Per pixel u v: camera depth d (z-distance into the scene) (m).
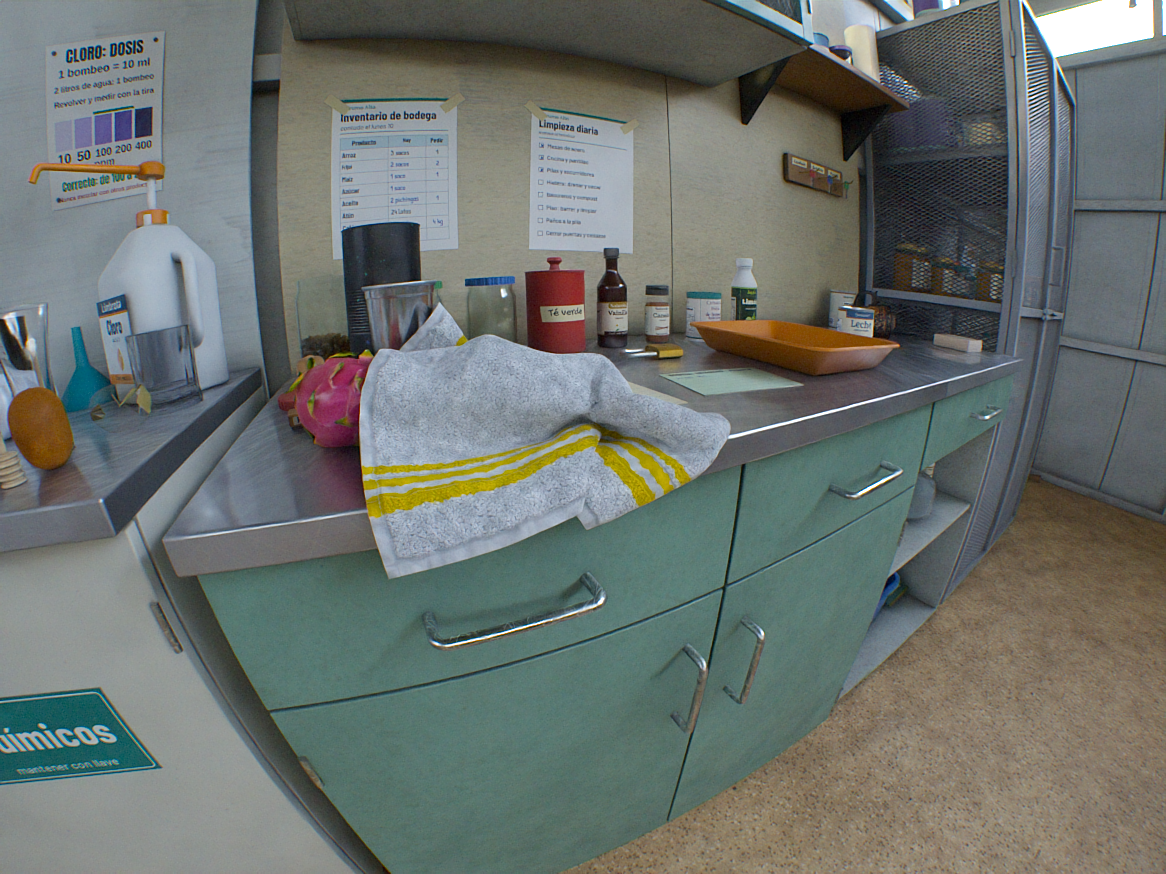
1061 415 1.770
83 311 0.475
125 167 0.366
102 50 0.373
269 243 0.648
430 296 0.443
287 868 0.345
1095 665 0.747
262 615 0.250
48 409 0.217
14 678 0.185
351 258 0.474
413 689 0.317
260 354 0.641
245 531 0.219
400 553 0.245
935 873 0.458
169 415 0.378
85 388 0.428
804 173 1.001
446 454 0.308
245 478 0.281
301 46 0.519
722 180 0.923
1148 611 0.839
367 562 0.275
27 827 0.194
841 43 0.975
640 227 0.872
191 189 0.515
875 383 0.523
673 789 0.568
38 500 0.181
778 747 0.709
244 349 0.626
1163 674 0.629
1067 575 1.123
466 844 0.409
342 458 0.322
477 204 0.732
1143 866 0.314
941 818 0.551
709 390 0.487
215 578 0.230
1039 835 0.445
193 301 0.434
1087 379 1.609
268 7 0.508
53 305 0.446
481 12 0.538
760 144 0.942
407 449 0.301
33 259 0.412
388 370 0.308
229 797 0.293
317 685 0.279
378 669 0.298
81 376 0.429
